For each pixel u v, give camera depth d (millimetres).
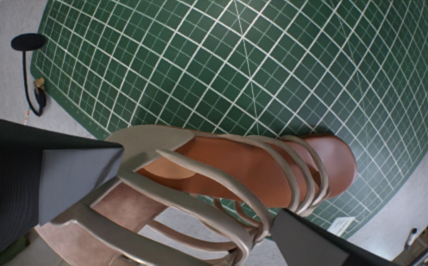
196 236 211
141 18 120
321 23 107
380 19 92
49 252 1131
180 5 115
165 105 146
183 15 118
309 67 122
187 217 198
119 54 133
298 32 113
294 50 119
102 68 139
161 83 140
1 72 156
